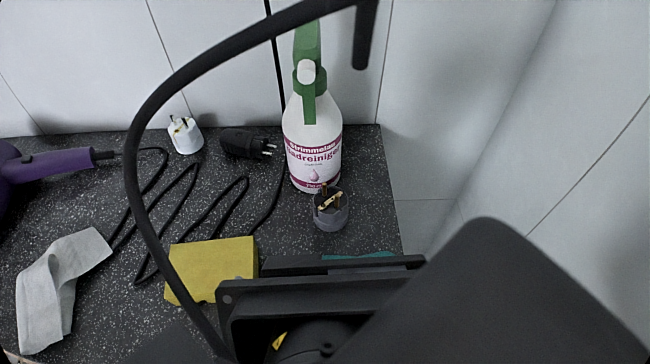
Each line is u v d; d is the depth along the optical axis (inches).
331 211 14.56
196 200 16.88
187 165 18.43
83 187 17.43
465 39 16.13
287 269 6.46
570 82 13.91
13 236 15.28
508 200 19.78
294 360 4.26
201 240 15.40
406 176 25.37
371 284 5.76
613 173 11.63
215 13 14.79
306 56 10.11
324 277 5.94
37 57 15.76
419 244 35.34
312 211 16.42
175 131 17.96
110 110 19.19
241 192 16.94
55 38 15.02
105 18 14.52
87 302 13.31
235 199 16.66
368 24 2.52
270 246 15.20
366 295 5.49
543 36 15.59
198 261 13.30
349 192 17.17
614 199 11.58
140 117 3.48
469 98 19.25
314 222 16.02
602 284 12.04
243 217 16.22
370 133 20.02
